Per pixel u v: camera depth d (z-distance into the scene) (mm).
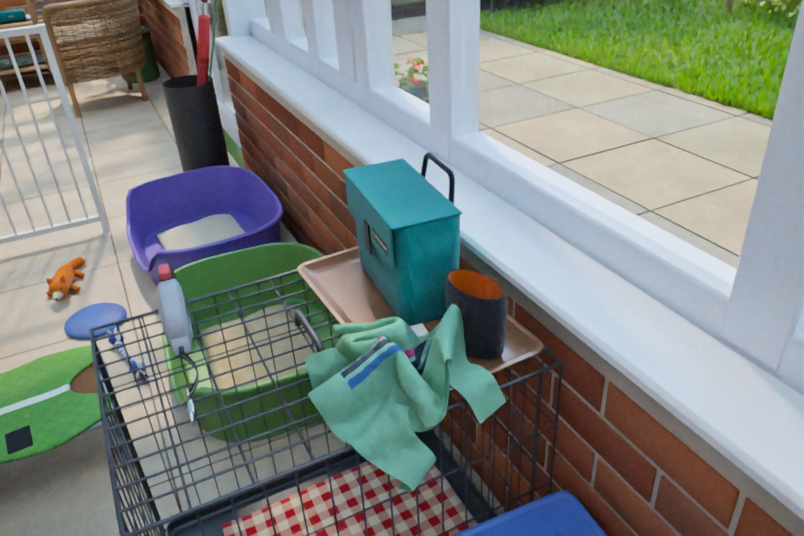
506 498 1339
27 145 3445
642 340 870
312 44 1999
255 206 2521
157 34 4420
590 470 1027
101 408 933
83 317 2017
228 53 2452
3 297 2180
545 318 1031
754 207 764
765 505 728
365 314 1089
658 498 890
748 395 773
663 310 924
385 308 1101
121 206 2741
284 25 2217
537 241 1107
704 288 868
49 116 3856
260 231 2094
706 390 784
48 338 1970
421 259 990
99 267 2318
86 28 3608
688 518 844
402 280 1005
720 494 779
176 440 1586
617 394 908
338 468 1475
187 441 869
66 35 3575
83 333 1952
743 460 700
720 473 777
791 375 783
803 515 647
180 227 2434
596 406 962
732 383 792
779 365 794
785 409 751
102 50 3696
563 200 1098
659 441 854
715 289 857
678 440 825
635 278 983
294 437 1575
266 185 2379
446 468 1460
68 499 1451
